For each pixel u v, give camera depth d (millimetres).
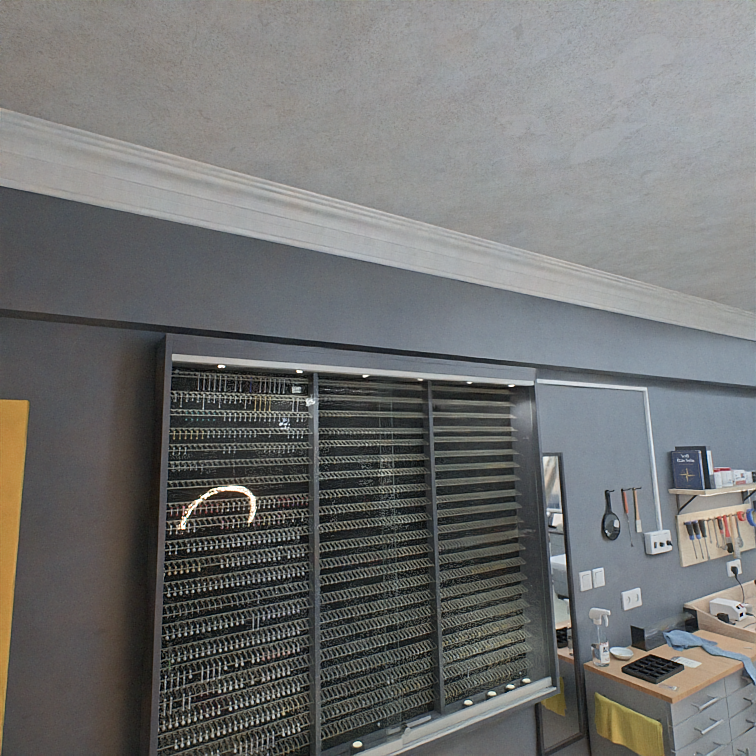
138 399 1488
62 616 1317
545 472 2349
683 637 2500
